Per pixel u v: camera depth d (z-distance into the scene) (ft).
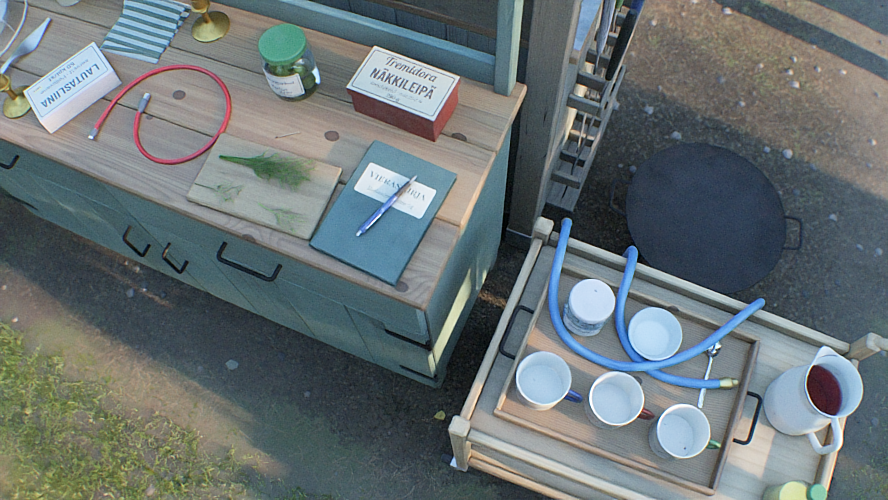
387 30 4.060
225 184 3.899
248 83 4.198
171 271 6.089
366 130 4.072
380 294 3.792
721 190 6.437
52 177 4.698
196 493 6.027
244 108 4.133
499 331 4.092
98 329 6.559
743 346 4.138
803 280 6.758
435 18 4.428
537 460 3.832
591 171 7.171
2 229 6.951
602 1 4.435
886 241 6.918
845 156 7.275
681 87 7.557
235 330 6.572
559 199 6.622
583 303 3.888
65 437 6.176
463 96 4.155
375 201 3.839
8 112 4.130
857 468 6.089
